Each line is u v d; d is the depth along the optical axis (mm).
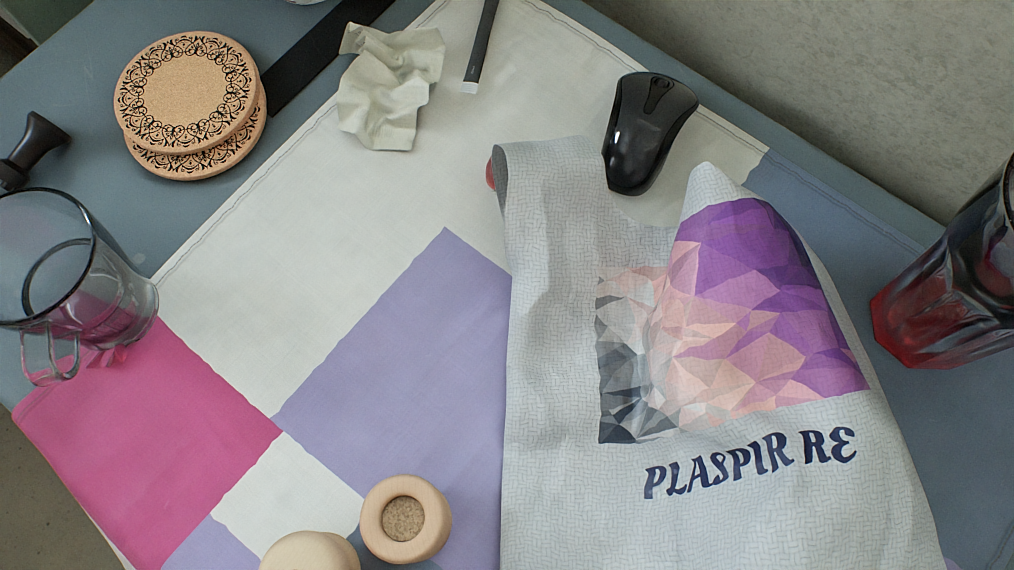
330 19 559
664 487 427
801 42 526
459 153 519
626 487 437
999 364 460
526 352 459
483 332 474
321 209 507
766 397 397
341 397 462
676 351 407
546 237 454
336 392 463
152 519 440
